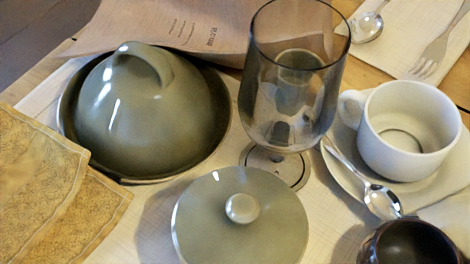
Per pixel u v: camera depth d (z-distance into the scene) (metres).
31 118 0.675
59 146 0.638
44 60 0.748
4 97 0.715
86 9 1.847
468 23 0.807
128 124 0.626
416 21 0.809
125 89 0.623
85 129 0.652
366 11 0.815
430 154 0.611
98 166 0.637
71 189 0.631
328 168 0.658
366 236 0.643
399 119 0.702
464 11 0.814
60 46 0.762
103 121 0.634
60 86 0.727
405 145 0.686
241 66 0.703
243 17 0.750
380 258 0.619
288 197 0.577
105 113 0.632
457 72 0.773
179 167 0.660
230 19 0.764
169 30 0.781
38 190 0.634
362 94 0.652
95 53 0.685
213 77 0.721
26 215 0.619
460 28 0.802
